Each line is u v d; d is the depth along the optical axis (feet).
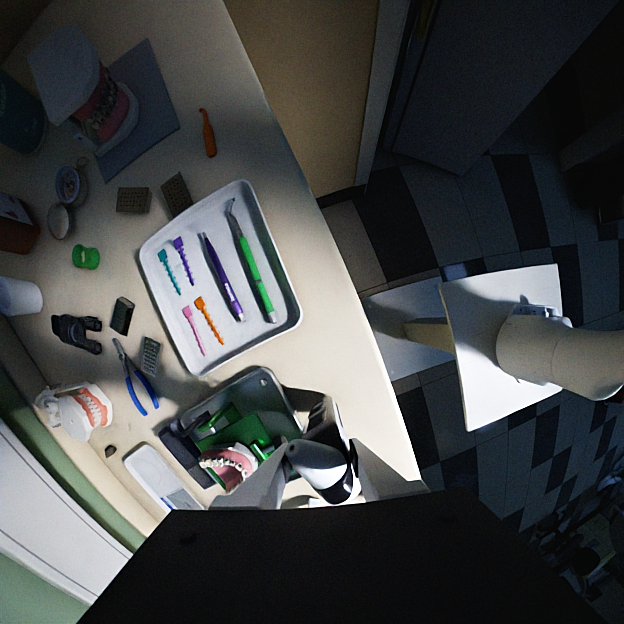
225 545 0.177
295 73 0.534
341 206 2.520
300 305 0.706
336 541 0.193
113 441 0.899
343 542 0.192
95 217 0.404
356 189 2.223
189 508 1.147
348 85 0.683
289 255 0.656
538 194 2.295
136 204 0.414
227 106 0.323
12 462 0.399
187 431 0.594
